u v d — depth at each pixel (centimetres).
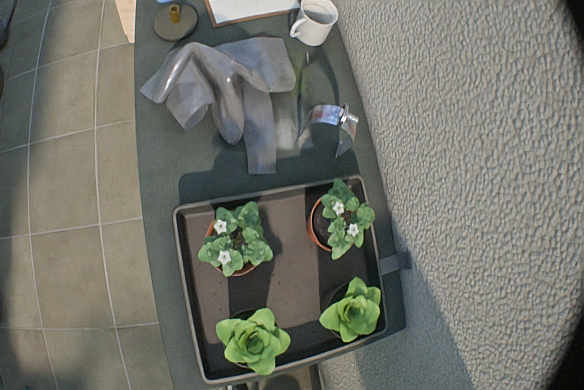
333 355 54.4
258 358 43.0
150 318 132.9
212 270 54.5
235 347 43.3
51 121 144.2
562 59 19.1
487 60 31.5
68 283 128.9
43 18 156.4
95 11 162.6
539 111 24.4
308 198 60.0
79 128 146.2
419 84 47.5
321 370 120.2
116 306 131.2
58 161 140.7
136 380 124.2
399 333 61.0
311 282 56.6
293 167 61.3
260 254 43.6
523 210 28.7
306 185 56.7
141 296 134.5
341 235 46.7
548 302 23.3
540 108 24.2
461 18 34.2
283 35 67.9
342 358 95.9
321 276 57.1
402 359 59.4
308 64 67.1
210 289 53.7
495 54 29.8
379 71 58.9
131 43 161.1
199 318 52.1
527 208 28.0
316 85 66.2
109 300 131.4
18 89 144.1
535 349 24.1
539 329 24.1
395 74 53.8
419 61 46.2
